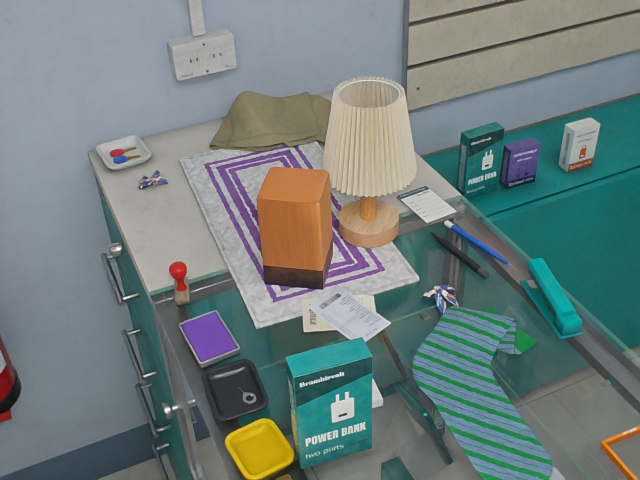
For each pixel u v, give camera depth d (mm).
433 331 1097
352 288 1172
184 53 1460
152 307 1202
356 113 1101
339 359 847
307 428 886
